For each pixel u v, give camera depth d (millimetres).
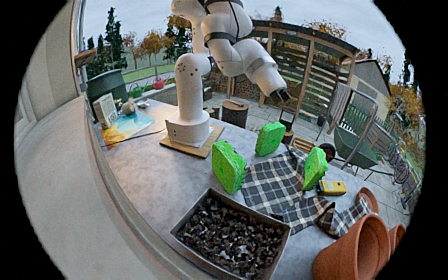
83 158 53
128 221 112
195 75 304
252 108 2931
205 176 330
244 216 208
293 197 272
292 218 224
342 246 76
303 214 227
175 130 394
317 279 80
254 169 339
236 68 241
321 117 2405
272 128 342
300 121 2613
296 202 253
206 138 437
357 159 930
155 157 371
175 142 420
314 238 173
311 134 2175
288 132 1592
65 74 188
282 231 177
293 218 224
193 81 312
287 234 158
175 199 267
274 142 387
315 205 237
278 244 162
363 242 67
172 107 689
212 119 582
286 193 284
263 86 229
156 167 340
